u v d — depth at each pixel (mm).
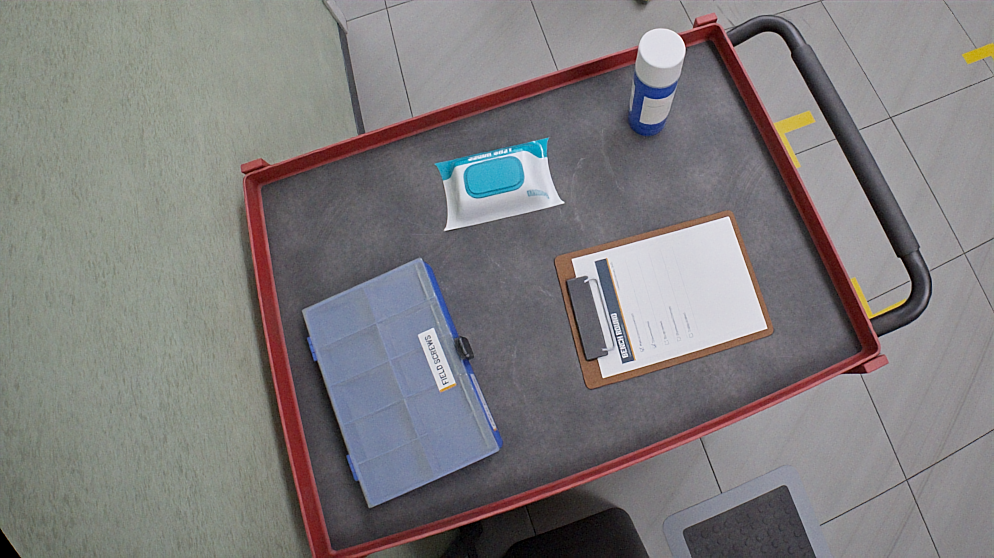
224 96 826
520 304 697
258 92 965
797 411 1359
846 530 1243
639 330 683
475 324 687
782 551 1221
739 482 1295
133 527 385
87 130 495
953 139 1653
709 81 820
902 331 1433
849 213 1563
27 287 372
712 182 760
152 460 436
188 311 571
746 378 663
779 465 1309
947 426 1333
